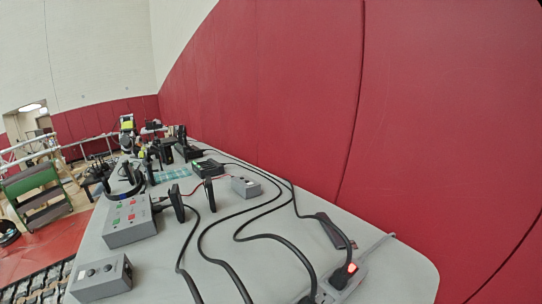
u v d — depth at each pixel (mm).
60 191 1666
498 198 185
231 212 488
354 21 355
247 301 139
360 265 264
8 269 913
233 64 1015
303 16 488
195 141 1565
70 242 1351
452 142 269
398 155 416
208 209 507
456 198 289
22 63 2527
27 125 3951
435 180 335
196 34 1350
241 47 882
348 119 527
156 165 955
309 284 275
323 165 689
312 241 369
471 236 258
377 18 296
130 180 682
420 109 318
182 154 1059
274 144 930
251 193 550
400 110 368
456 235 298
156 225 424
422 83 286
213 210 480
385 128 427
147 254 349
